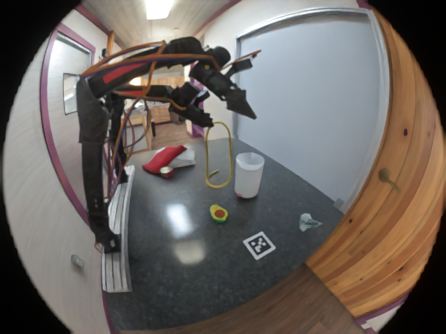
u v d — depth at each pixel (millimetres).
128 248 330
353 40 177
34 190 188
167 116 5395
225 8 846
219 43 1286
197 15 1100
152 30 1373
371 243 377
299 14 278
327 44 302
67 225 450
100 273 586
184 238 397
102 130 180
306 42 386
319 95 475
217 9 937
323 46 326
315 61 408
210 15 1124
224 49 259
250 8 621
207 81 285
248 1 572
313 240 372
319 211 485
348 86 327
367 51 153
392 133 254
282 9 419
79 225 598
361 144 359
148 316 164
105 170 1440
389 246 250
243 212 503
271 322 502
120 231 354
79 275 337
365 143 341
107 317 282
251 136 1057
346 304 385
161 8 652
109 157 254
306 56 434
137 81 3155
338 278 552
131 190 581
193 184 646
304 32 357
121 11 416
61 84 357
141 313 165
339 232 606
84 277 374
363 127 332
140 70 181
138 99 212
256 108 914
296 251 348
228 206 530
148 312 175
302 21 317
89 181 195
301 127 632
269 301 660
